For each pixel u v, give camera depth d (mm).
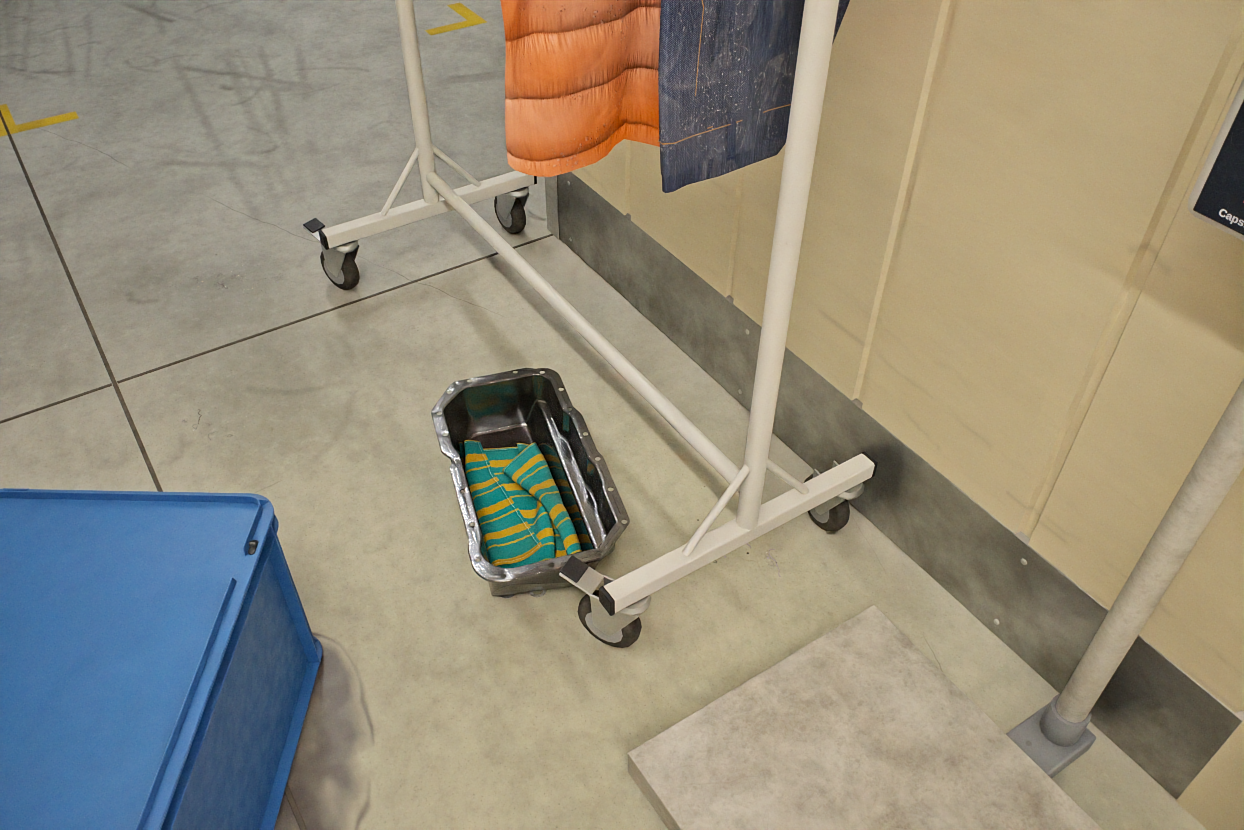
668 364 1936
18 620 1111
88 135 2620
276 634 1294
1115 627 1135
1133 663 1264
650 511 1657
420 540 1610
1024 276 1183
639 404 1851
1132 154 1009
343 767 1323
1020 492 1322
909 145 1259
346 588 1539
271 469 1726
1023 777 1245
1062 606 1333
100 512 1229
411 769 1321
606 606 1342
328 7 3273
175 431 1796
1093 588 1275
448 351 1964
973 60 1130
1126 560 1212
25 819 945
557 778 1312
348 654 1452
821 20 921
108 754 993
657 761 1260
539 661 1444
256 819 1234
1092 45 1002
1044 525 1307
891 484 1551
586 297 2097
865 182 1351
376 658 1447
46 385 1887
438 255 2211
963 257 1253
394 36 3100
